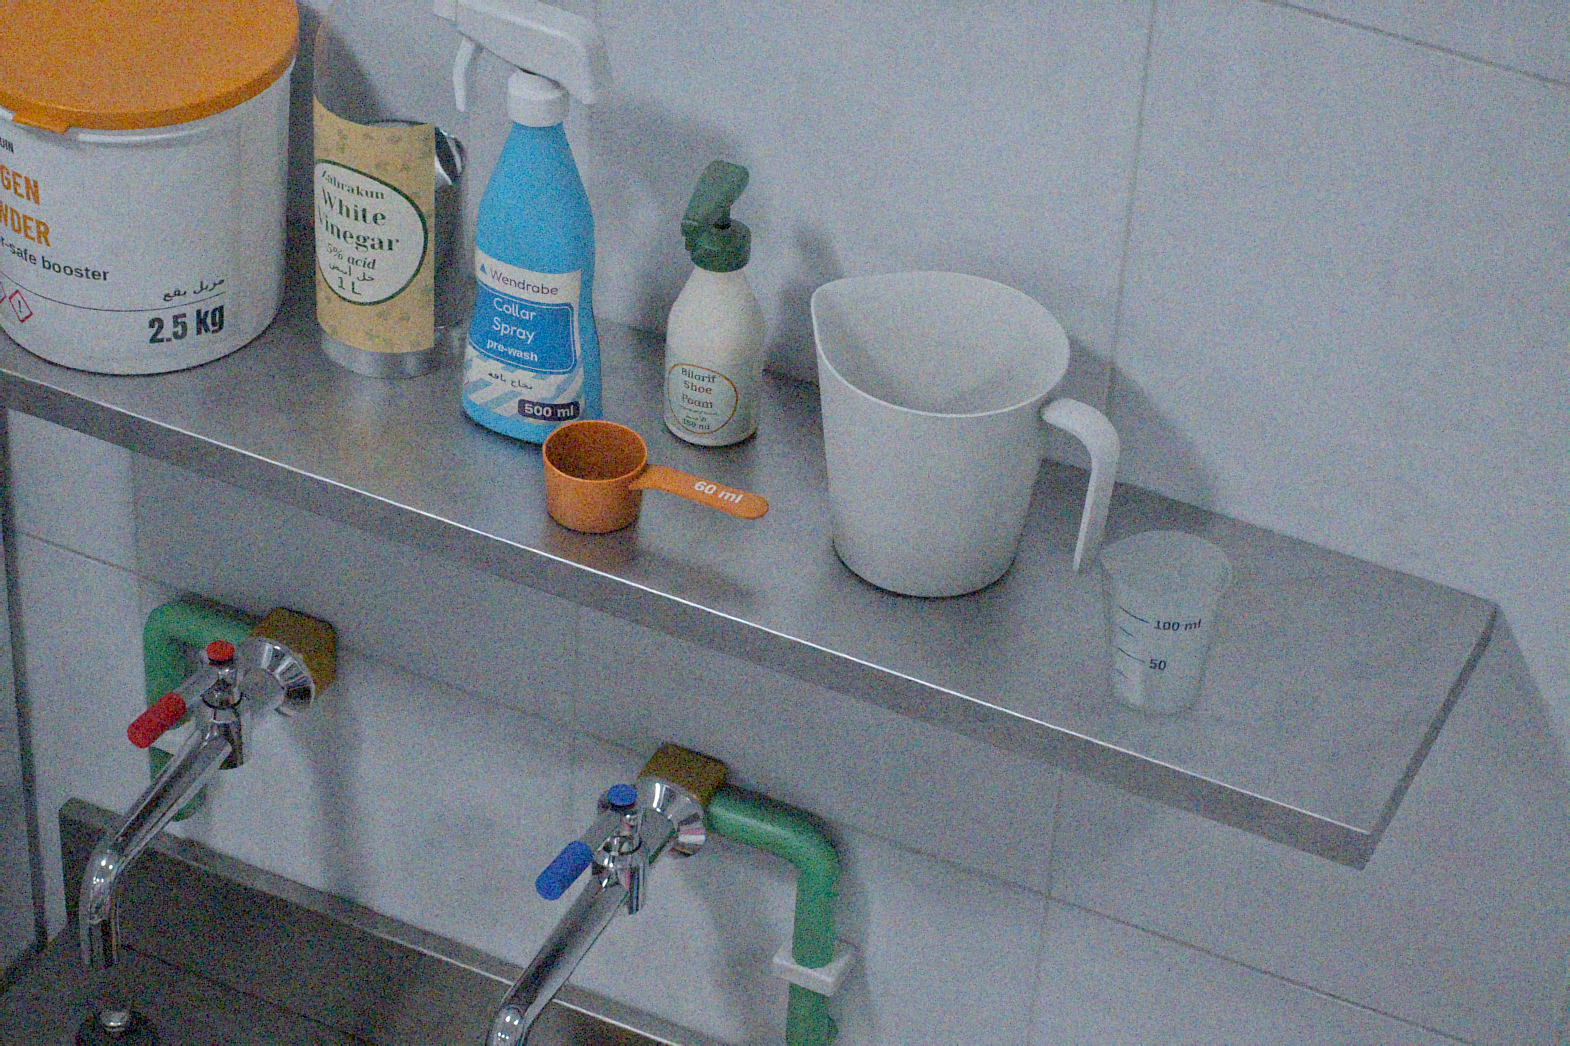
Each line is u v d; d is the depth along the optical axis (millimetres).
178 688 2368
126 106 2086
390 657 2482
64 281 2159
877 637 2051
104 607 2572
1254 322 2072
